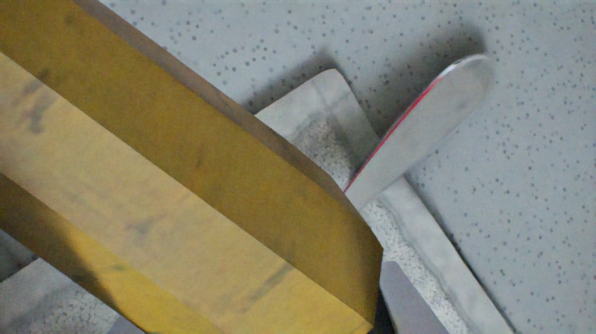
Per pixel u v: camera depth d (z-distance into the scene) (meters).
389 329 0.111
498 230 0.265
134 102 0.086
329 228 0.108
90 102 0.081
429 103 0.252
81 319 0.210
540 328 0.267
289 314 0.105
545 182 0.275
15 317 0.202
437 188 0.259
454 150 0.263
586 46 0.289
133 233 0.090
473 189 0.264
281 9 0.245
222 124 0.096
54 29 0.080
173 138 0.089
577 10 0.289
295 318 0.106
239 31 0.239
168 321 0.104
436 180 0.259
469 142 0.265
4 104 0.077
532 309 0.267
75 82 0.080
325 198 0.109
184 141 0.090
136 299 0.100
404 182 0.251
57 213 0.086
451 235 0.258
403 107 0.257
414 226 0.251
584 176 0.282
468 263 0.260
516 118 0.274
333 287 0.106
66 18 0.081
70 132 0.081
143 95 0.087
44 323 0.206
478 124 0.267
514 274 0.266
